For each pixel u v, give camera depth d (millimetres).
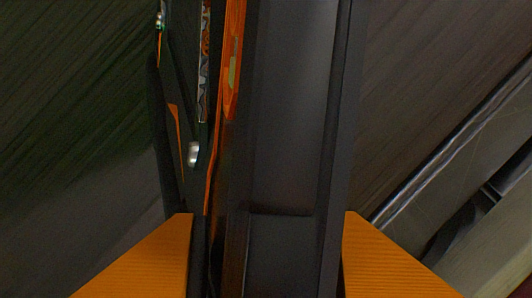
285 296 167
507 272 370
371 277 172
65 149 388
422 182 409
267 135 159
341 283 177
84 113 386
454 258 397
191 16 236
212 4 205
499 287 371
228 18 180
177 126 267
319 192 164
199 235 187
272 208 163
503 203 398
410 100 398
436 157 407
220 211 183
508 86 404
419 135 401
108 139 389
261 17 156
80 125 387
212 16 206
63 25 379
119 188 394
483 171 410
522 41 398
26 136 386
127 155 391
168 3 326
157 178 394
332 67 160
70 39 380
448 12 392
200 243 186
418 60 395
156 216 397
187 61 259
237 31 171
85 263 398
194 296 174
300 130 160
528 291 384
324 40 157
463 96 400
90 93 385
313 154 161
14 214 392
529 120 408
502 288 371
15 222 392
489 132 407
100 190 393
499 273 370
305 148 160
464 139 407
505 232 384
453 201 412
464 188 411
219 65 207
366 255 178
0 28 377
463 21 394
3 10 375
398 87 396
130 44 383
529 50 399
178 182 256
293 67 158
